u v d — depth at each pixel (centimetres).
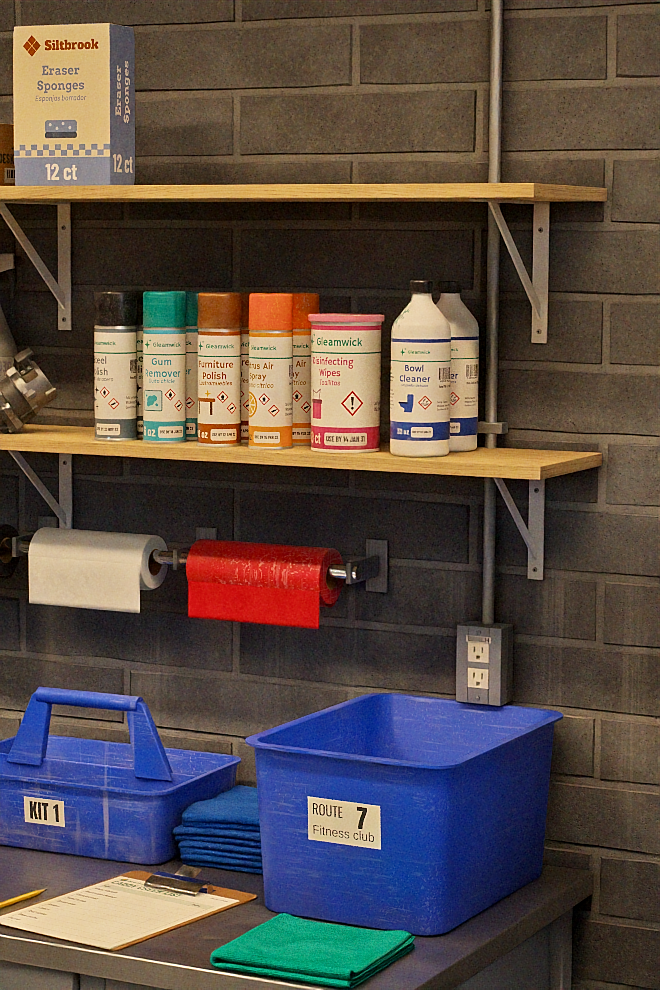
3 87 378.4
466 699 345.7
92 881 336.5
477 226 343.3
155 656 375.7
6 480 385.5
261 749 318.1
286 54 354.5
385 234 349.9
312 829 315.9
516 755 326.5
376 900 312.8
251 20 356.9
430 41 343.7
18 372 360.7
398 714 352.2
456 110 342.7
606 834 342.8
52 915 318.1
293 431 345.2
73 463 379.1
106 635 379.6
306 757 314.7
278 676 365.6
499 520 345.9
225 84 359.8
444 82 343.4
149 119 366.7
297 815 316.8
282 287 359.0
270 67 356.0
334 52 350.8
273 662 365.8
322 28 351.3
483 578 345.6
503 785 323.5
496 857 324.1
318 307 345.5
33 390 360.8
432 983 293.4
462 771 310.4
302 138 354.7
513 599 346.2
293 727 329.9
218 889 331.7
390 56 346.8
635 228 332.3
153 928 312.4
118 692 379.4
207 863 344.1
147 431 347.3
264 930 305.7
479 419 345.8
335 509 358.2
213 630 370.3
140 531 374.6
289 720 365.4
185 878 331.8
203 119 362.3
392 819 309.8
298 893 318.5
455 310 335.4
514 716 343.2
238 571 352.3
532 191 308.6
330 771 313.3
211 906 322.9
